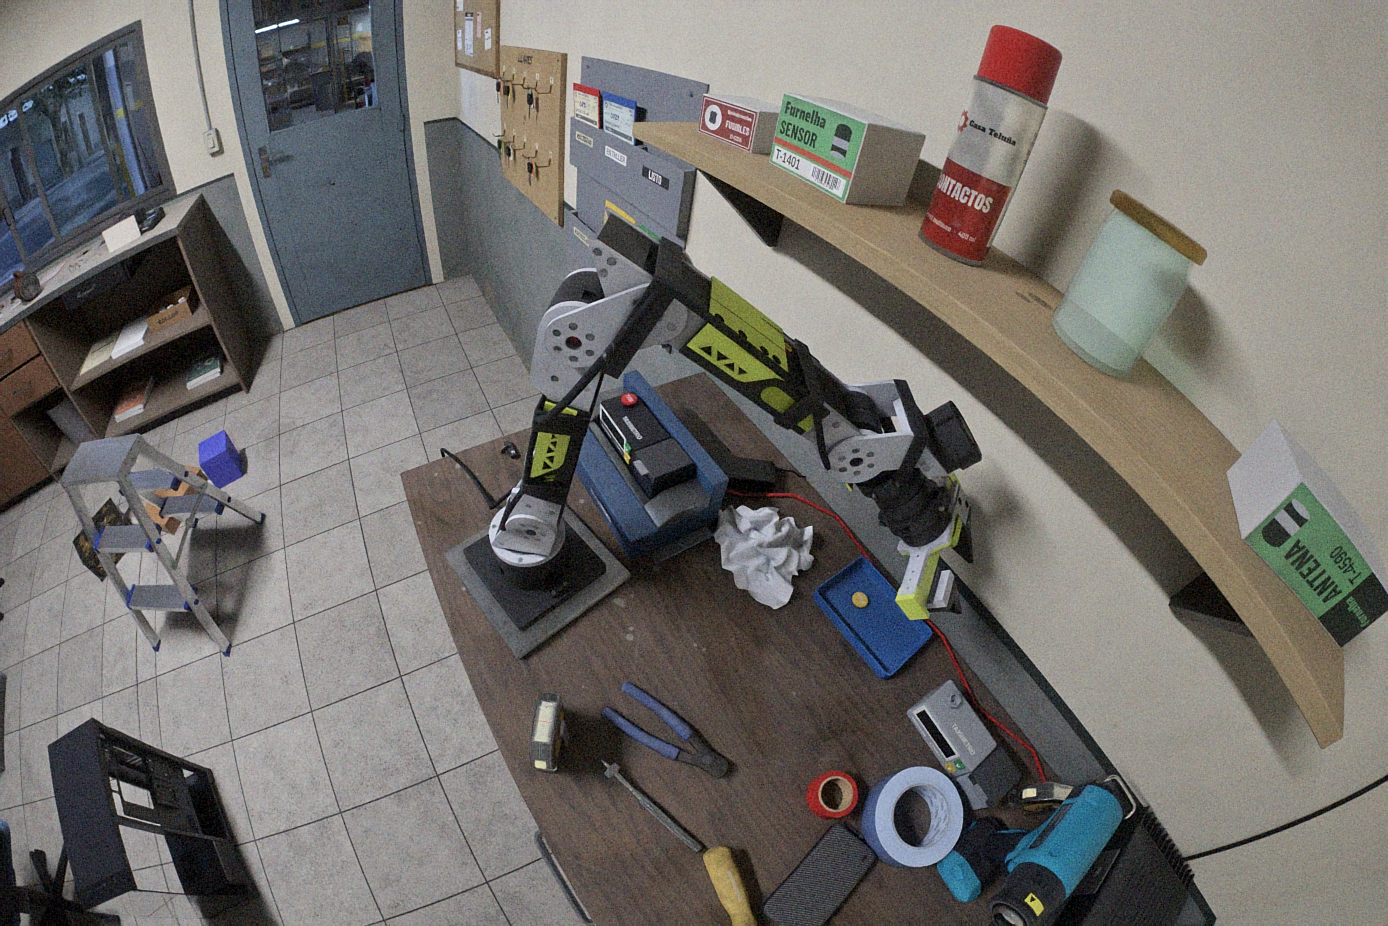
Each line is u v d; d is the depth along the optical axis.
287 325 2.351
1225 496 0.215
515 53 1.211
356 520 1.651
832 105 0.398
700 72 0.677
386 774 1.115
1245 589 0.168
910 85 0.422
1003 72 0.251
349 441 1.892
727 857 0.426
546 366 0.368
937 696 0.543
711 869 0.419
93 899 0.287
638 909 0.399
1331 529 0.131
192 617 1.247
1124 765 0.410
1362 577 0.113
